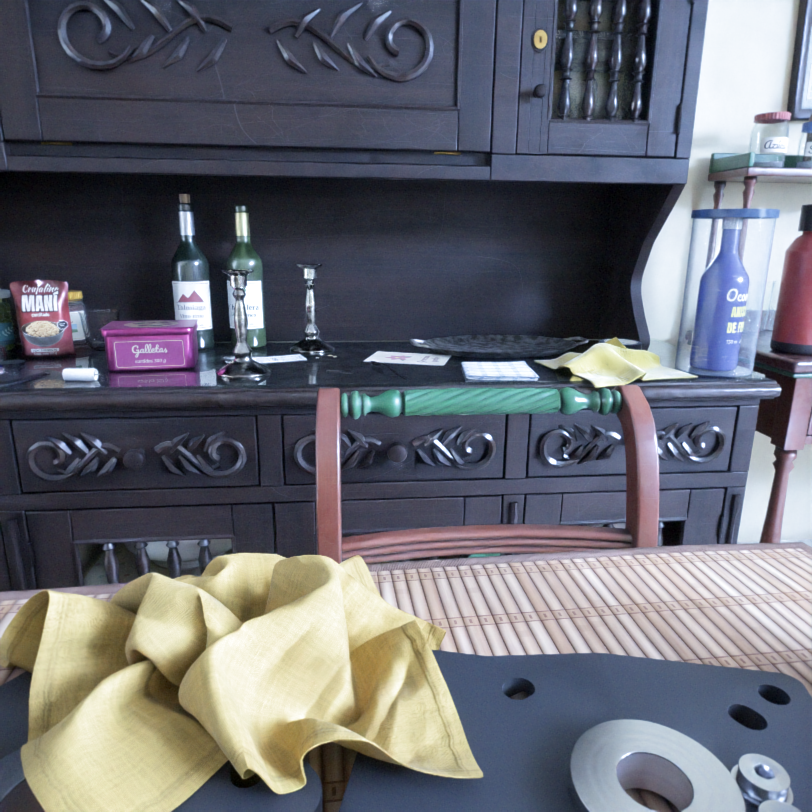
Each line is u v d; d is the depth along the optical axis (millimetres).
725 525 1209
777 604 457
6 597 456
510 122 1115
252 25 1039
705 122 1454
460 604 453
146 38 1023
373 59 1066
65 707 322
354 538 742
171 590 333
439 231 1431
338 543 715
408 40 1070
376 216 1408
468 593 467
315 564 378
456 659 371
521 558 519
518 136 1124
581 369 1138
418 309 1473
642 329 1336
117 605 367
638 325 1339
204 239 1382
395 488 1117
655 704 337
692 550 537
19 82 1020
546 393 783
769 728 321
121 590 367
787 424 1235
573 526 779
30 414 1015
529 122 1120
